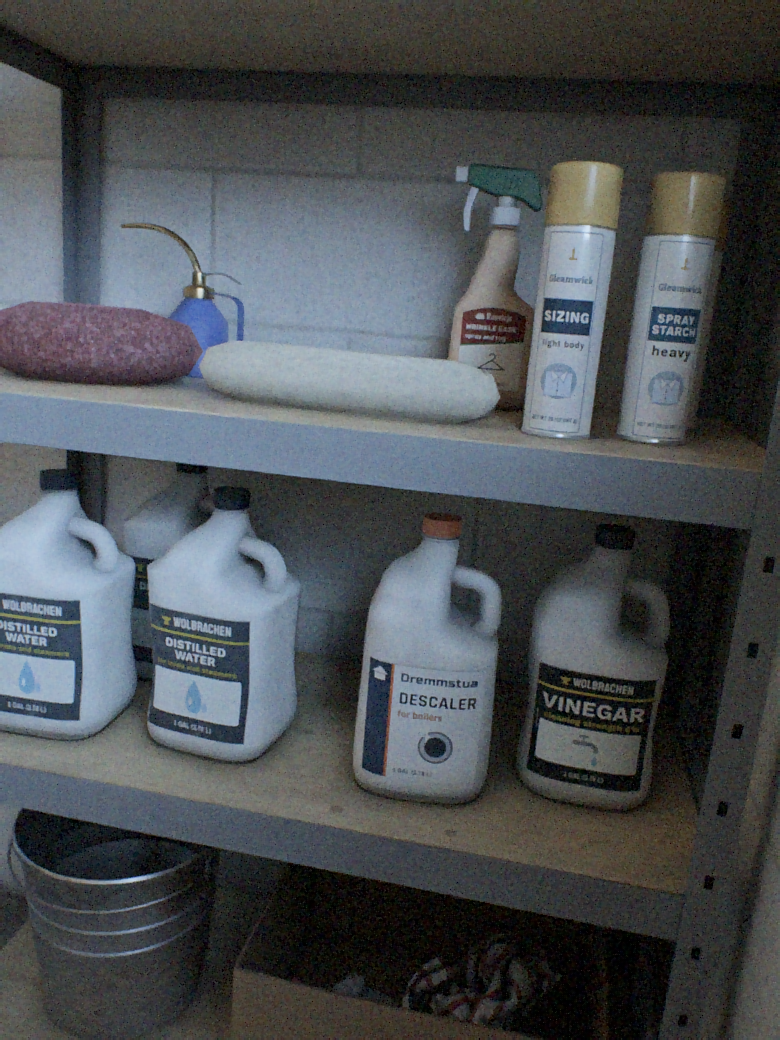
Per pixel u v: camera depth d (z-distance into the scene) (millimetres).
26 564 937
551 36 888
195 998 1183
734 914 872
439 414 827
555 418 793
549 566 1194
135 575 1114
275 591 964
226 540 943
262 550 956
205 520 1164
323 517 1247
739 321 1065
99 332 906
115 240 1220
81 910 1013
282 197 1158
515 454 742
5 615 951
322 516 1247
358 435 767
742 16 790
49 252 1244
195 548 936
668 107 1026
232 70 1121
